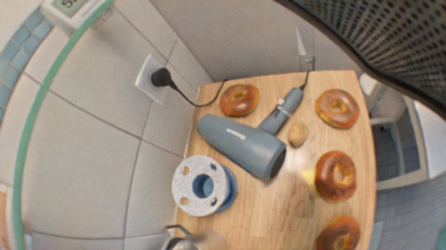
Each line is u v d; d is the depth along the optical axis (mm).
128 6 248
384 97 816
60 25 100
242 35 380
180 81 421
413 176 206
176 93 406
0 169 58
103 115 227
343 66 842
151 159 322
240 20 337
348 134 271
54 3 76
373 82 702
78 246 143
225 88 459
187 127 445
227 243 293
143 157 303
